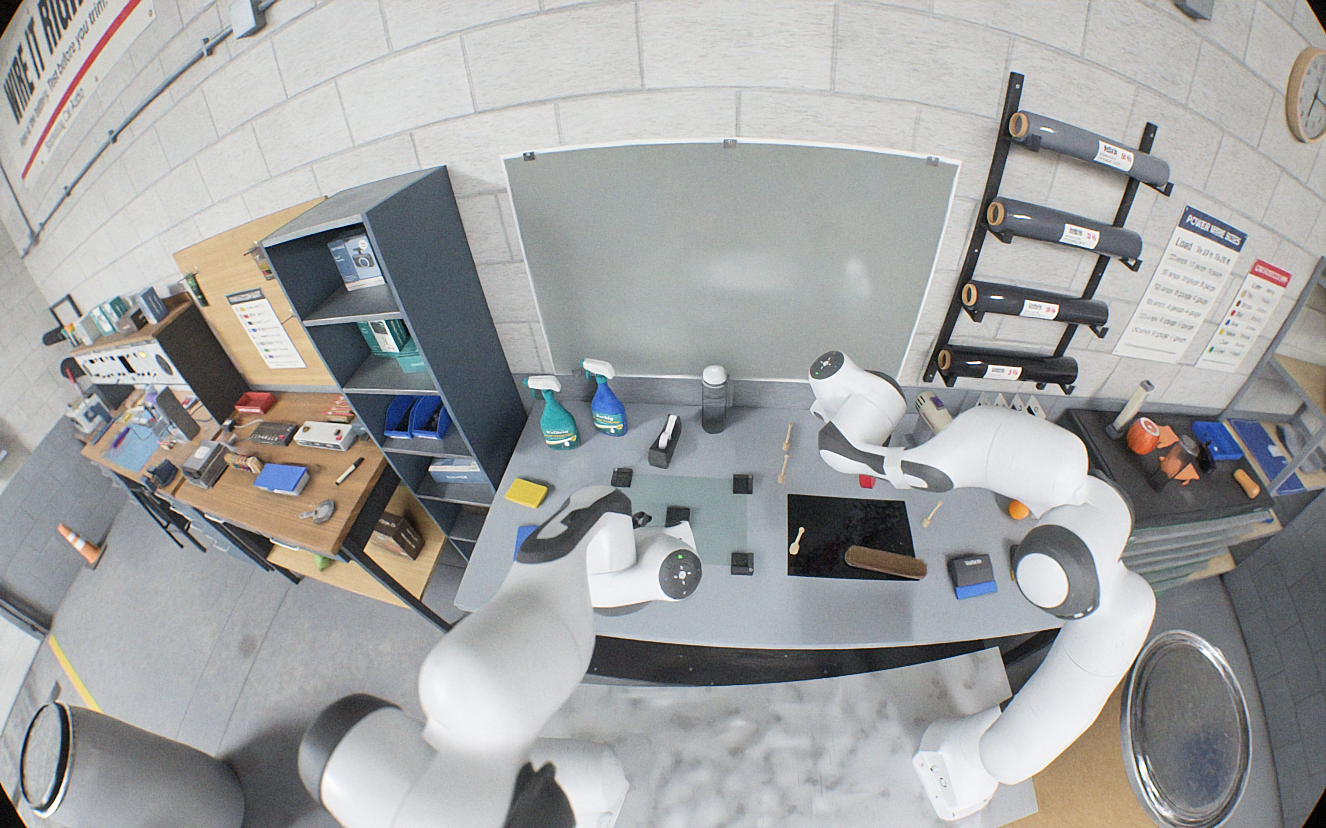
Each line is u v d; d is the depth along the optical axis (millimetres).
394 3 650
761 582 988
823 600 939
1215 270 720
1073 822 599
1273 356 767
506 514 1167
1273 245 569
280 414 1557
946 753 587
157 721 1130
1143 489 915
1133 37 449
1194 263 739
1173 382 1042
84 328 1236
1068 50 539
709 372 1204
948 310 1065
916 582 938
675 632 915
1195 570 1017
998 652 777
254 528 1142
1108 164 608
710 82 779
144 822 501
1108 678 308
